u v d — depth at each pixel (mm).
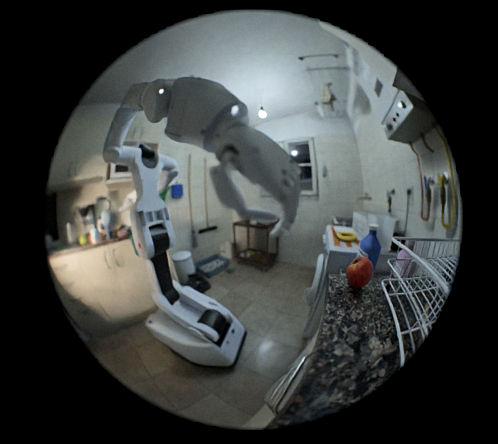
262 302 1107
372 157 709
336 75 399
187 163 1524
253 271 1755
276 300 1121
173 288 588
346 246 482
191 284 1177
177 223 1497
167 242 507
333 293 175
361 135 812
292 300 1088
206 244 1961
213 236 2091
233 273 1705
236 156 112
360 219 616
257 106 1300
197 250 1803
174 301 547
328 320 118
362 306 114
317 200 1562
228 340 479
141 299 595
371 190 878
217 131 104
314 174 1497
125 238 546
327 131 1243
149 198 437
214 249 2118
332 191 1416
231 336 520
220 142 113
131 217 380
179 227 1527
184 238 1601
